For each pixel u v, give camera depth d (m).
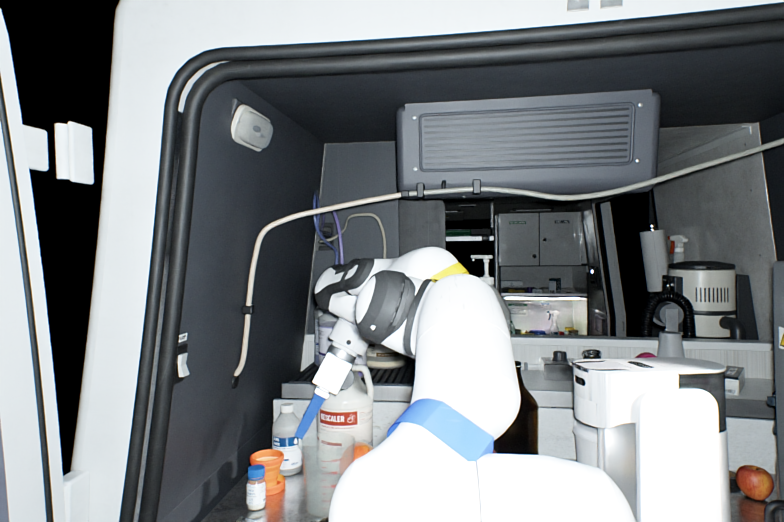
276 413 1.669
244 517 1.237
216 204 1.215
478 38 0.907
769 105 1.594
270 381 1.716
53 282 12.219
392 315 0.727
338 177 2.030
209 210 1.186
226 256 1.295
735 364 1.842
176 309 1.052
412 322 0.678
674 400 1.065
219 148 1.201
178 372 1.119
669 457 1.064
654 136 1.385
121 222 1.017
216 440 1.368
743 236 1.994
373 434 1.628
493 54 0.958
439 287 0.686
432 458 0.492
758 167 1.846
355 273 0.995
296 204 1.767
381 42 0.929
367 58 0.987
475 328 0.611
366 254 2.019
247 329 1.421
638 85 1.342
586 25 0.884
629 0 0.889
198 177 1.124
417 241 2.022
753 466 1.350
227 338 1.356
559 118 1.404
